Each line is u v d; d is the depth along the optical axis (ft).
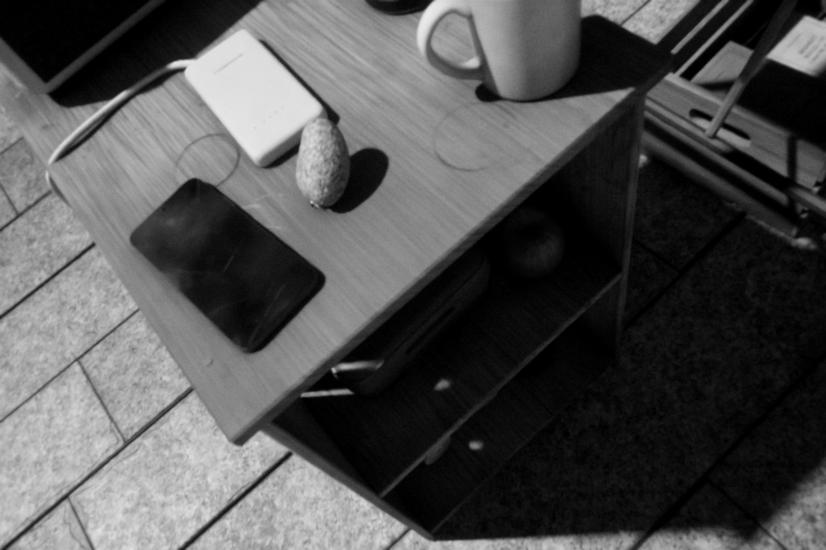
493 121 1.602
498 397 3.224
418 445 2.318
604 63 1.603
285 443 1.614
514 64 1.495
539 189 2.533
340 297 1.473
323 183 1.519
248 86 1.790
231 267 1.547
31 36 1.842
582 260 2.497
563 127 1.544
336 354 1.426
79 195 1.826
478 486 3.056
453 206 1.514
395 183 1.585
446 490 3.078
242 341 1.446
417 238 1.497
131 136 1.888
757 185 3.302
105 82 2.032
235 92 1.792
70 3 1.862
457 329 2.487
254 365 1.445
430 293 2.307
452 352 2.449
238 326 1.466
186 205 1.673
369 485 2.285
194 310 1.552
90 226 1.761
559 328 2.397
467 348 2.442
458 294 2.326
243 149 1.758
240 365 1.453
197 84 1.847
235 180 1.713
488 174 1.533
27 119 2.039
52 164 1.913
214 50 1.896
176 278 1.571
